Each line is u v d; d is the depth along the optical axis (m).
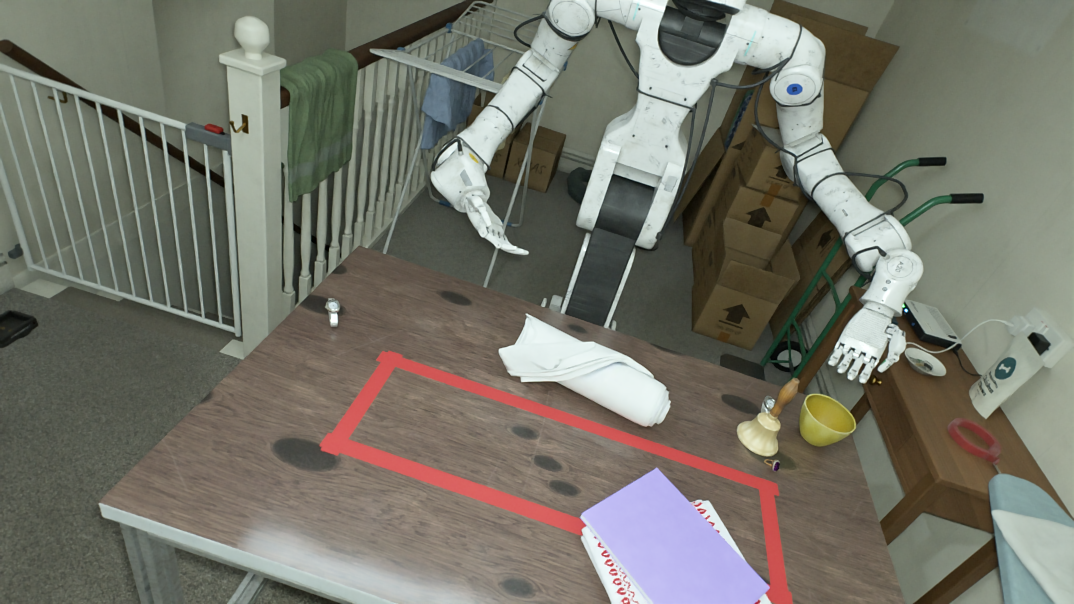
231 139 1.577
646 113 1.247
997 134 1.991
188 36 2.468
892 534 1.433
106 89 2.160
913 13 2.901
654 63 1.180
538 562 0.831
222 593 1.447
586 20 1.174
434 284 1.278
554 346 1.072
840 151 3.230
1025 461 1.413
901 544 1.820
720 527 0.923
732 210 2.973
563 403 1.091
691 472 1.037
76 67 2.019
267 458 0.852
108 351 1.920
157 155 2.506
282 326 1.065
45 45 1.892
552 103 3.776
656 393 1.050
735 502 1.009
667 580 0.817
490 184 3.570
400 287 1.240
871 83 2.940
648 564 0.829
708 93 3.582
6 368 1.782
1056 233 1.619
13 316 1.913
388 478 0.875
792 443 1.165
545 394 1.098
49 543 1.441
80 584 1.390
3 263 1.970
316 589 0.782
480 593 0.776
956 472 1.315
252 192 1.656
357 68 1.946
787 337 2.659
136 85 2.286
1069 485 1.358
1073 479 1.353
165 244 2.729
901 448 1.479
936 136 2.349
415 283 1.263
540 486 0.932
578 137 3.866
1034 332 1.506
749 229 2.968
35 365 1.814
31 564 1.398
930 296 2.062
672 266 3.336
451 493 0.882
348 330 1.099
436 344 1.130
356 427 0.933
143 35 2.245
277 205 1.743
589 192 1.367
